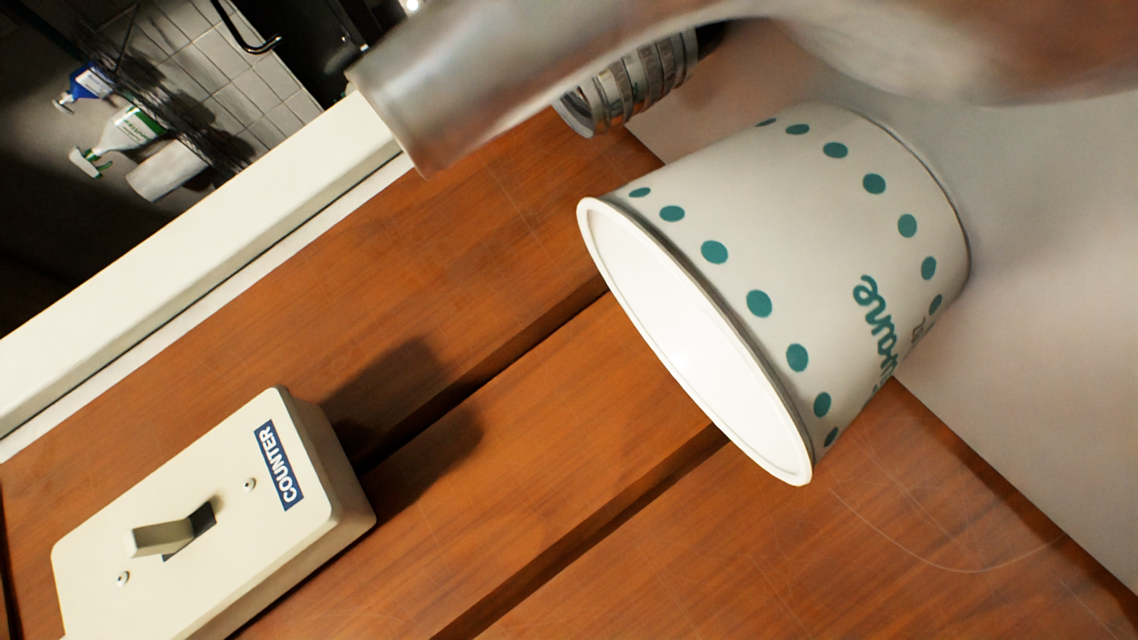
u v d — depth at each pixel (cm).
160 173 184.0
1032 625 19.7
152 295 35.7
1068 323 13.8
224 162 210.1
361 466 28.4
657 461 24.7
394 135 5.9
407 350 29.5
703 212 13.8
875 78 9.1
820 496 22.6
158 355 33.2
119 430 31.9
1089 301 12.9
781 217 13.5
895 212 13.8
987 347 16.8
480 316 29.2
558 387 26.9
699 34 17.0
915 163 14.1
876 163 14.1
